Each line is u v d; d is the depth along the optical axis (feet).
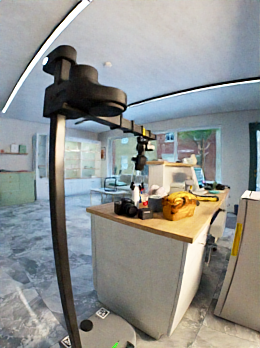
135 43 4.827
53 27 3.813
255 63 4.683
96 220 3.201
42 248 5.719
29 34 3.914
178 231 2.129
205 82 7.099
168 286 2.120
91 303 3.226
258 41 3.493
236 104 9.095
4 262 4.359
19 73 6.191
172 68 6.279
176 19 3.520
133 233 2.560
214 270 4.336
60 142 1.435
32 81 7.133
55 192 1.422
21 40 4.110
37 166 14.112
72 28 3.977
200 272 3.075
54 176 1.411
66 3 2.953
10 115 12.015
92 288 3.779
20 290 3.286
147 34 4.325
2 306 2.605
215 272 4.225
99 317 2.369
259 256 2.136
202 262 3.058
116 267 2.867
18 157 13.692
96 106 1.268
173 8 3.119
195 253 2.360
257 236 2.200
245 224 2.374
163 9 3.206
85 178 18.362
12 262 4.458
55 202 1.427
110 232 2.933
